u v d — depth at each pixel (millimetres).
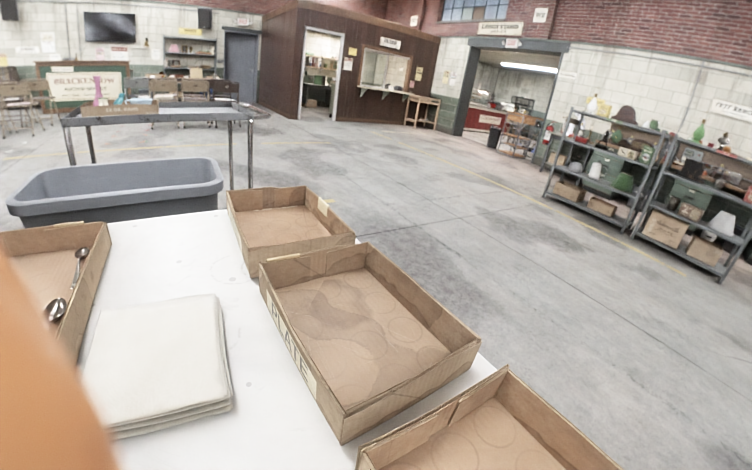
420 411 296
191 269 440
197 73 6172
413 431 232
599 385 1209
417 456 249
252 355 326
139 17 6193
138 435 216
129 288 374
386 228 2371
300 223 627
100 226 426
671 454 890
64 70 4721
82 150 3046
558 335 1503
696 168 2538
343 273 494
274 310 352
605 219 3314
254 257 435
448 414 266
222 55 7786
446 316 371
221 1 7108
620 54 4544
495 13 6705
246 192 622
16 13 4420
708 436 949
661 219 2836
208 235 535
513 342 1425
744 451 866
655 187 2808
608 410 1086
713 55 3456
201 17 6756
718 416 1038
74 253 404
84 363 259
